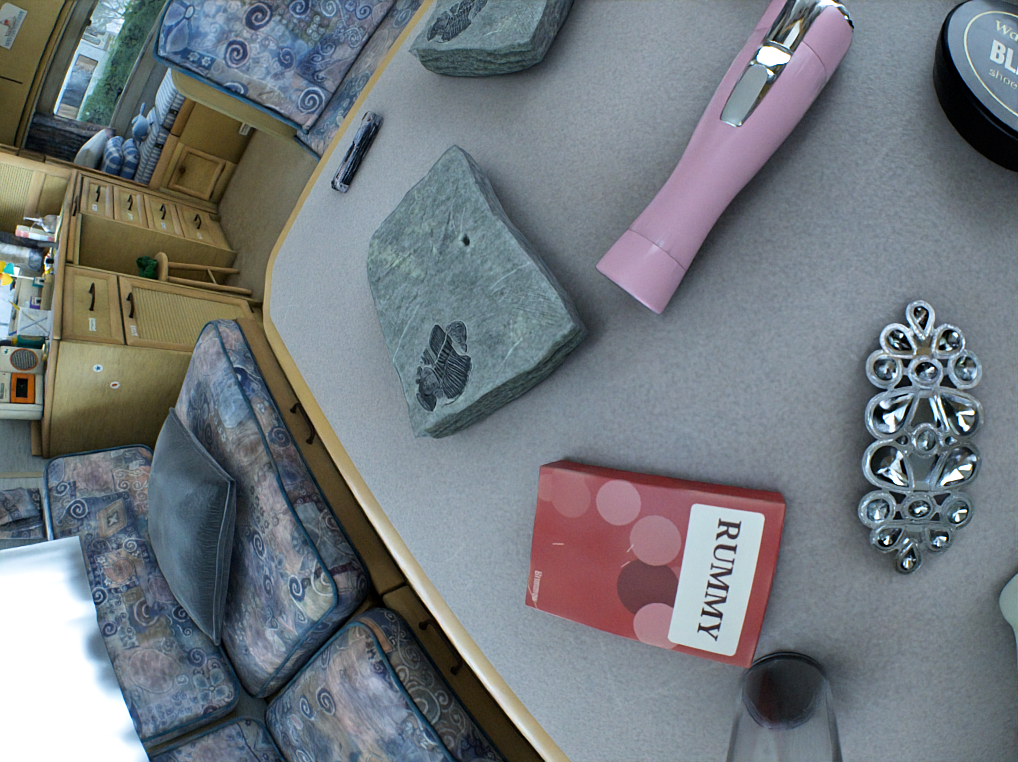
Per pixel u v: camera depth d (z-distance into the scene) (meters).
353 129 0.291
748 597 0.124
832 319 0.132
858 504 0.118
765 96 0.119
